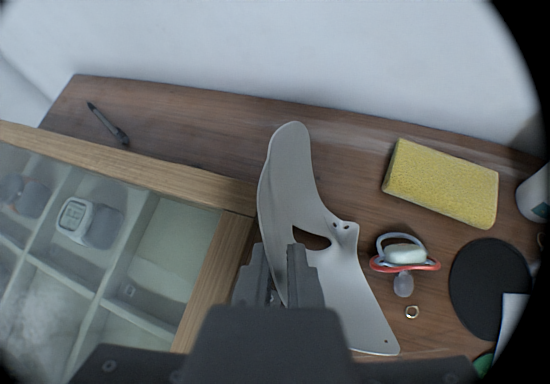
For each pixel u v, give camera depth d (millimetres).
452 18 185
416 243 241
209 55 325
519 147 266
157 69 385
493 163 265
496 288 216
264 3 237
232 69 335
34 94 592
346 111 325
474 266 229
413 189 250
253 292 119
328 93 316
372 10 208
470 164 249
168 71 381
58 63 456
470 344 205
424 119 295
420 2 185
